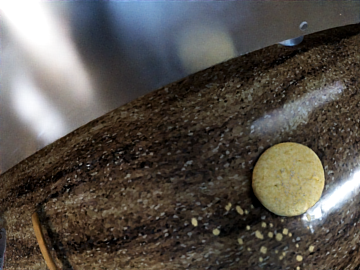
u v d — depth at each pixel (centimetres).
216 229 14.9
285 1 8.5
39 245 15.3
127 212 16.8
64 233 16.8
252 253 13.5
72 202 18.2
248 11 8.7
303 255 12.3
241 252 13.7
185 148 18.4
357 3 9.0
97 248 15.8
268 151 16.0
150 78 11.0
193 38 9.4
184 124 19.4
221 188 16.3
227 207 15.5
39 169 20.7
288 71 19.8
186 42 9.5
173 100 20.9
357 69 18.1
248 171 16.4
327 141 15.8
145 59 9.5
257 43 11.5
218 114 19.2
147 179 17.8
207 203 16.0
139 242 15.5
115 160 19.2
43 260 15.7
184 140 18.8
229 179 16.5
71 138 21.5
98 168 19.2
